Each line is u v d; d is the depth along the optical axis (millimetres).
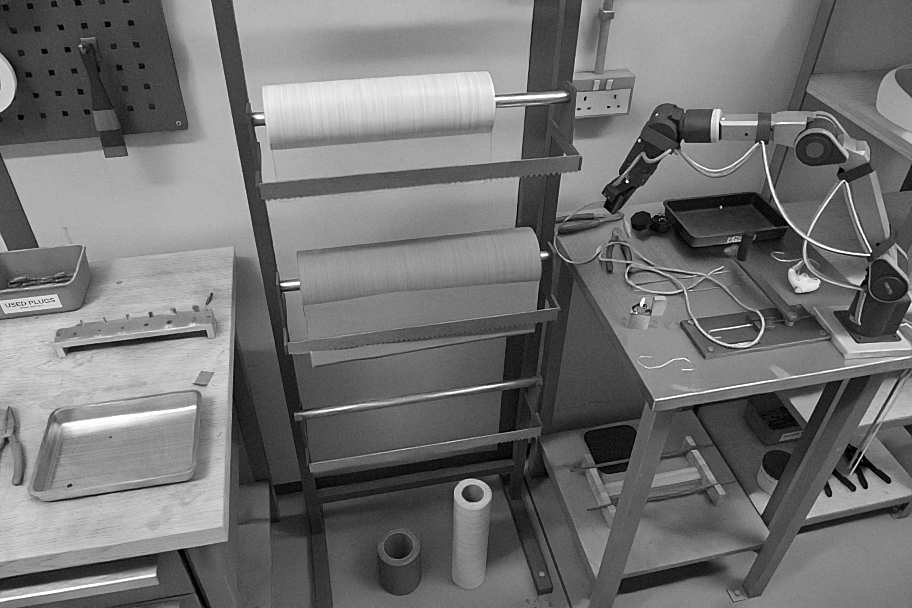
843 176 1129
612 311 1342
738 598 1829
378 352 1342
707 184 1701
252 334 1678
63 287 1267
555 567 1899
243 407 1689
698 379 1201
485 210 1607
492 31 1353
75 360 1206
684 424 2048
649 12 1398
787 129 1132
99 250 1454
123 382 1167
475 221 1619
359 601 1812
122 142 1264
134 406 1104
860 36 1537
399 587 1799
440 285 1303
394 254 1287
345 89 1077
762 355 1252
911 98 1326
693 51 1473
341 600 1813
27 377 1171
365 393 1884
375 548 1934
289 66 1309
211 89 1303
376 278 1271
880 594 1844
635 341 1275
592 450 1962
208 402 1137
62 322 1284
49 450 1033
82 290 1324
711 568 1903
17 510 967
